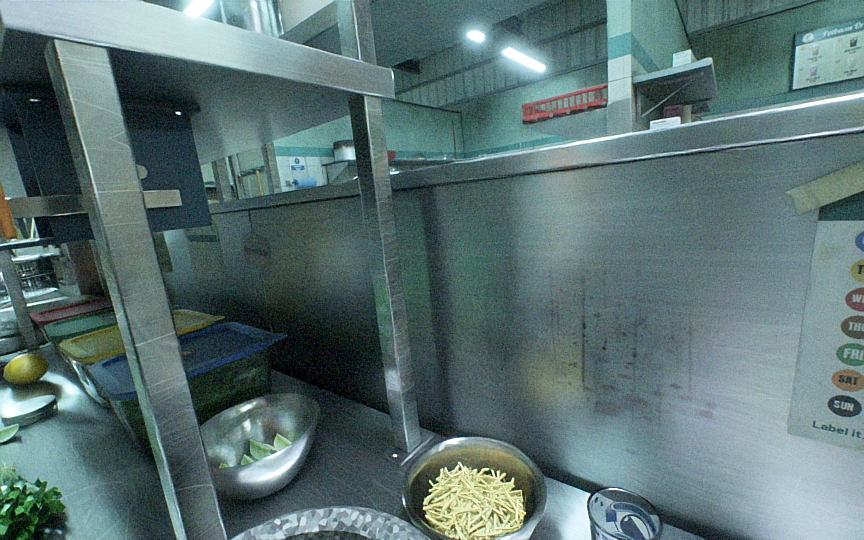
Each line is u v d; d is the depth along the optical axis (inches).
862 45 142.26
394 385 16.57
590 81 201.96
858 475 9.61
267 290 26.97
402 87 281.21
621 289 12.18
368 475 16.11
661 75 69.92
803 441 10.14
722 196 10.10
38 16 7.33
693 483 12.08
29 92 9.84
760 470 10.88
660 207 11.03
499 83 234.67
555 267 13.39
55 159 10.64
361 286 20.33
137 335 8.89
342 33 14.06
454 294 16.49
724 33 165.65
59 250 55.47
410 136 214.73
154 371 9.18
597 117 80.67
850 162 8.57
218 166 33.57
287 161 155.54
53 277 51.92
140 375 9.03
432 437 18.16
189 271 35.72
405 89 277.98
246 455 18.00
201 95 12.05
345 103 14.89
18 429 22.39
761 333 10.21
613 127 75.27
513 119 232.44
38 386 29.73
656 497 12.91
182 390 9.68
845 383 9.38
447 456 14.58
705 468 11.77
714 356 10.99
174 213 12.99
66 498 16.74
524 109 90.42
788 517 10.71
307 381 26.18
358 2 13.68
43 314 38.23
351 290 20.94
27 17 7.21
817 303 9.39
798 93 155.71
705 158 10.16
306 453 16.17
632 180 11.33
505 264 14.61
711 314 10.82
